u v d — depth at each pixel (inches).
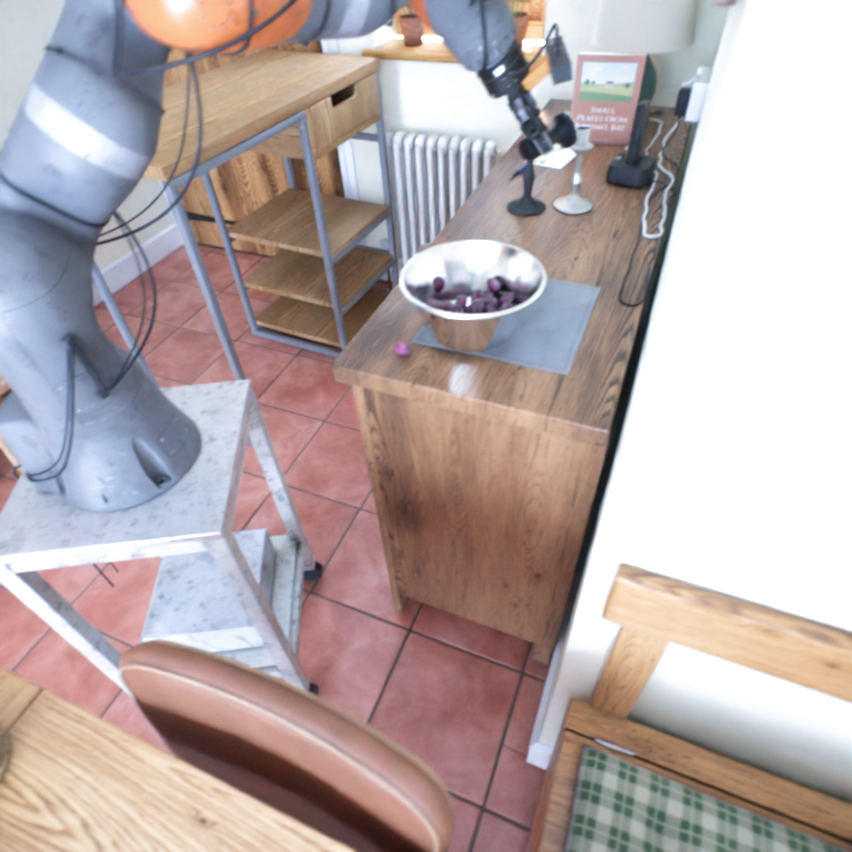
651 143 61.74
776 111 13.27
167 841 23.37
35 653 60.49
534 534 42.85
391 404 38.97
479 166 84.69
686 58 70.11
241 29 23.96
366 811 24.68
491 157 82.54
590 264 44.97
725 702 32.22
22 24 86.34
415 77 83.76
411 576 55.31
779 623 24.49
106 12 24.66
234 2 23.03
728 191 14.78
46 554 34.53
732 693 31.29
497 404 34.12
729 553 23.90
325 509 72.27
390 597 63.30
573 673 37.07
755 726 32.75
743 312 16.77
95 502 35.90
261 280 93.15
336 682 57.00
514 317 35.03
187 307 106.91
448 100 84.18
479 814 48.72
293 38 27.04
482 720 53.94
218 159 58.00
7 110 87.28
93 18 24.53
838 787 33.88
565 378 35.47
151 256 117.98
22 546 34.78
